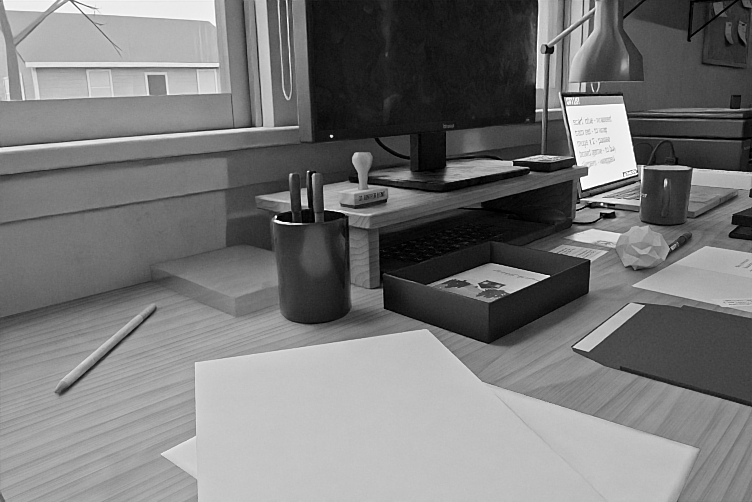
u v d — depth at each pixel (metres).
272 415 0.411
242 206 0.884
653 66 1.962
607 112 1.303
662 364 0.472
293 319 0.598
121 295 0.702
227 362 0.498
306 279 0.581
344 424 0.397
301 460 0.358
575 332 0.553
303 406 0.423
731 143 1.457
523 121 1.050
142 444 0.389
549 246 0.868
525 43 1.016
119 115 0.779
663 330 0.540
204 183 0.819
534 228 0.917
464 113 0.921
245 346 0.545
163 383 0.476
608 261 0.782
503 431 0.382
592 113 1.250
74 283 0.723
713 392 0.425
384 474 0.342
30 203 0.662
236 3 0.876
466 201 0.783
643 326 0.560
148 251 0.788
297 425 0.398
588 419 0.403
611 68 1.011
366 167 0.704
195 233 0.835
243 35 0.894
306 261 0.576
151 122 0.813
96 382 0.480
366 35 0.748
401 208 0.693
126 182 0.739
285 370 0.480
